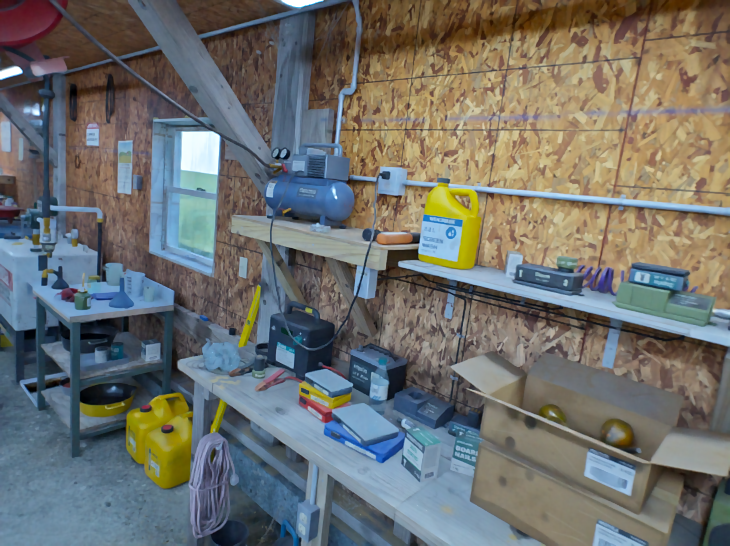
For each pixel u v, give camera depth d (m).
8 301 3.532
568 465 1.091
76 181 4.548
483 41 1.622
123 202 3.807
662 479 1.147
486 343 1.678
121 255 3.894
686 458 0.978
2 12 1.337
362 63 1.999
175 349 3.327
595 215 1.410
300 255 2.345
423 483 1.310
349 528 2.098
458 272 1.445
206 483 1.931
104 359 2.900
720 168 1.203
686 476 1.290
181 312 3.131
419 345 1.878
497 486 1.194
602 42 1.371
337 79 2.105
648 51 1.295
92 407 2.883
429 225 1.551
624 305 1.153
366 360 1.819
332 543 2.125
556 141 1.475
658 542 0.961
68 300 2.832
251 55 2.529
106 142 3.978
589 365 1.445
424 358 1.865
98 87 4.031
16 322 3.446
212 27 2.605
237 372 1.910
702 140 1.225
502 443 1.204
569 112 1.444
